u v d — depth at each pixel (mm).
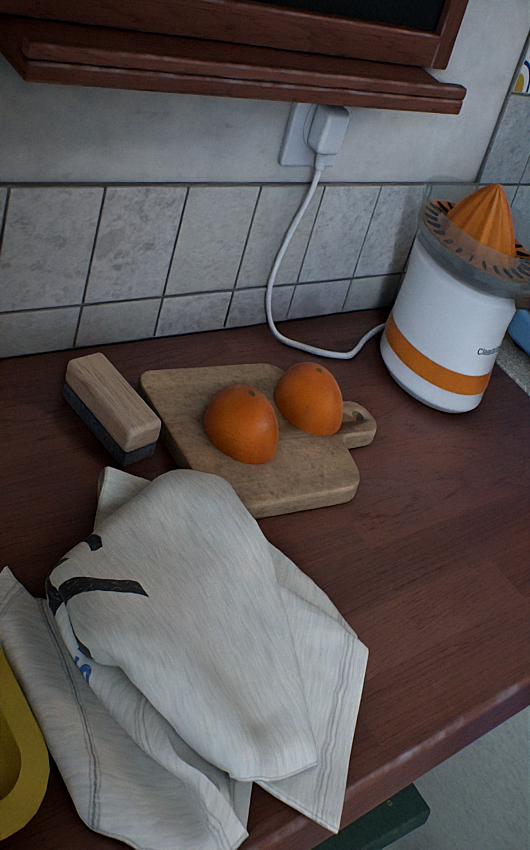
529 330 1347
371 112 1121
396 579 919
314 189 1078
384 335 1193
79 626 675
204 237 1032
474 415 1196
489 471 1117
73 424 905
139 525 772
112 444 889
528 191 1411
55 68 731
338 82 934
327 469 972
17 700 648
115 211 938
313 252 1160
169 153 957
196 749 667
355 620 859
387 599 894
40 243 899
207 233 1032
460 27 1152
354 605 872
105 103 882
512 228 1121
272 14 928
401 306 1159
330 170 1123
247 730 671
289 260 1139
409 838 1533
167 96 923
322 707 757
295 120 1034
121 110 897
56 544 792
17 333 931
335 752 738
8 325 920
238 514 801
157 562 746
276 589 778
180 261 1026
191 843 636
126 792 636
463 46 1172
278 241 1110
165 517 788
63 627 703
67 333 972
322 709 756
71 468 862
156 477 896
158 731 660
